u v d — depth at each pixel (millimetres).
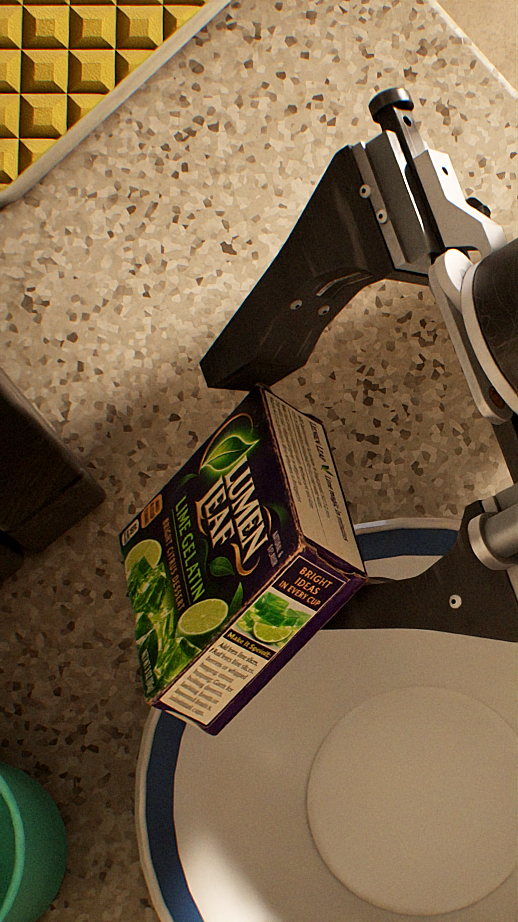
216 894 654
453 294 545
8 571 674
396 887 679
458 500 704
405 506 703
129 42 717
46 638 696
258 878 665
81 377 709
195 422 707
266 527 570
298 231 588
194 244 716
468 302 539
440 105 724
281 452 589
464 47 727
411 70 726
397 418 708
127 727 692
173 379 709
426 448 706
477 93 725
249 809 670
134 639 696
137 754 690
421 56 727
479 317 535
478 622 555
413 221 568
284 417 612
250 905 660
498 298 532
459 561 558
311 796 683
